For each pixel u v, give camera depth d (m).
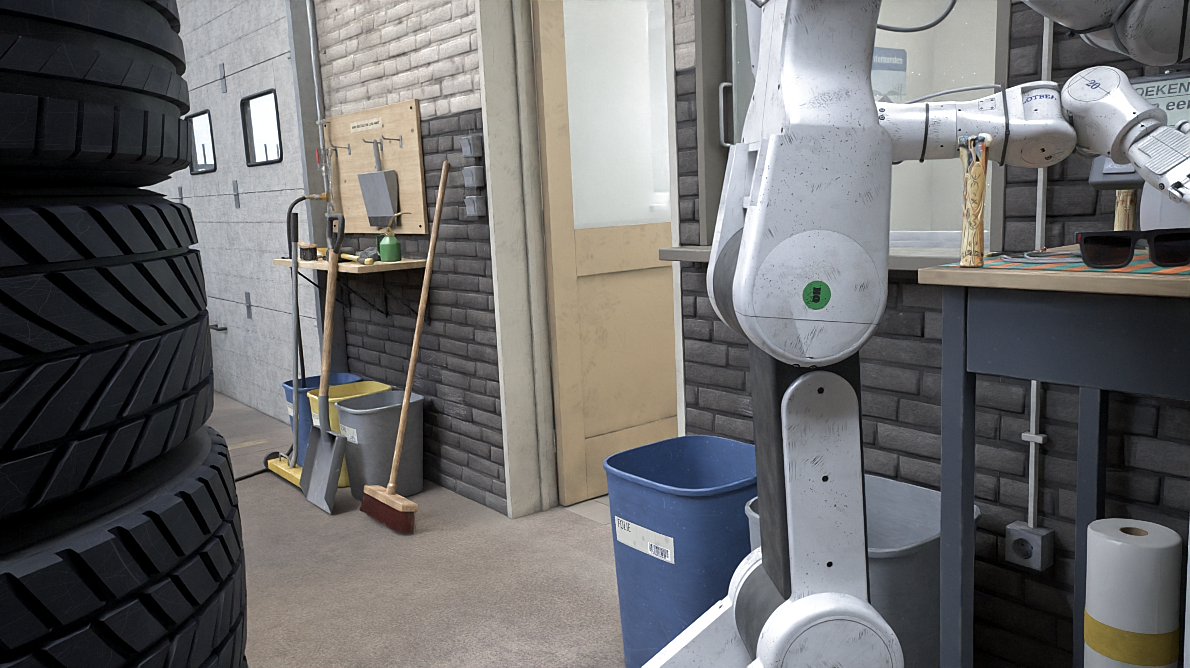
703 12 2.254
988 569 1.845
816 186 0.930
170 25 0.731
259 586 2.822
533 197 3.213
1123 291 1.096
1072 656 1.738
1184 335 1.080
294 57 4.008
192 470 0.708
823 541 1.024
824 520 1.021
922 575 1.617
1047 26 1.602
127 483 0.647
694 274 2.390
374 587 2.769
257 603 2.703
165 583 0.630
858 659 1.011
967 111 1.287
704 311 2.377
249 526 3.354
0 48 0.513
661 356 3.622
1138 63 1.523
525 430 3.285
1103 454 1.604
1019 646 1.815
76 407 0.567
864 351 2.004
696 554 1.956
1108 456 1.634
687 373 2.460
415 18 3.358
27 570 0.539
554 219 3.223
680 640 1.190
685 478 2.349
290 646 2.431
